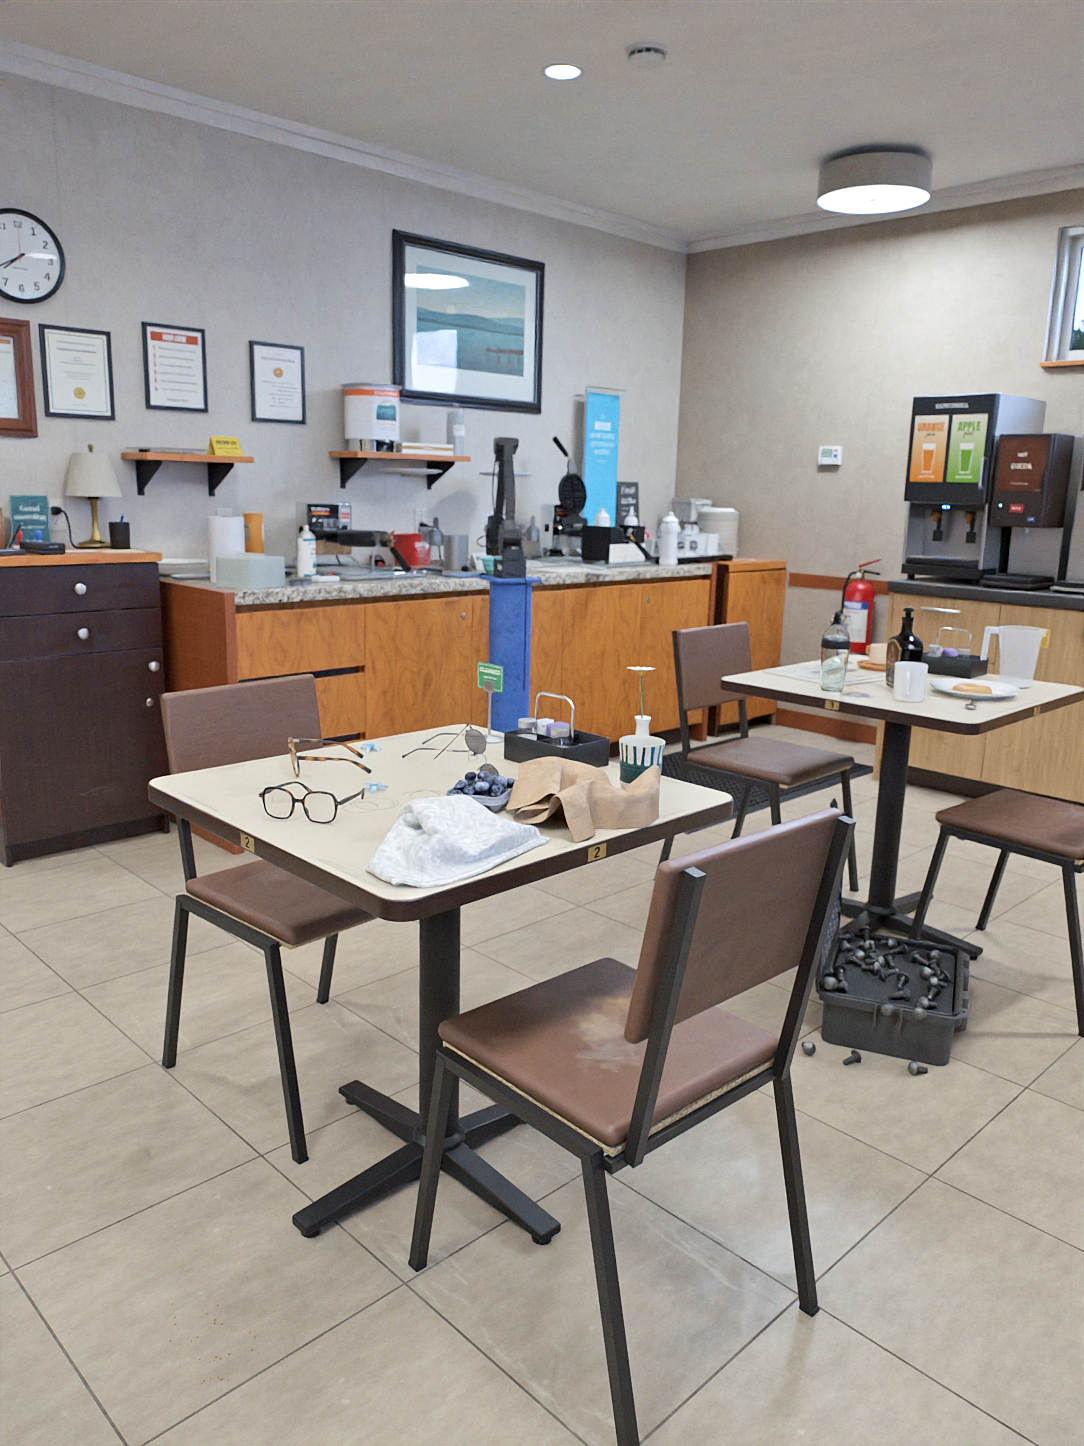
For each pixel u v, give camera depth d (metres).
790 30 3.236
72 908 3.204
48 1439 1.444
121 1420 1.476
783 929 1.516
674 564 5.167
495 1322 1.665
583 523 5.332
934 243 4.975
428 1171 1.697
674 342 6.024
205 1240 1.827
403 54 3.492
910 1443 1.471
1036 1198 1.991
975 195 4.798
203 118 3.958
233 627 3.539
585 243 5.424
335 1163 2.042
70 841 3.691
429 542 4.396
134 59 3.591
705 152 4.432
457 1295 1.718
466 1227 1.875
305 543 3.988
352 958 2.917
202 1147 2.080
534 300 5.235
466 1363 1.586
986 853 3.902
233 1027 2.536
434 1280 1.749
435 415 4.949
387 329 4.689
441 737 2.273
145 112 3.829
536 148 4.436
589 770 1.876
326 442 4.571
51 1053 2.403
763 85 3.681
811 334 5.486
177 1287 1.720
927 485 4.530
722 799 1.871
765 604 5.677
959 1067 2.440
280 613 3.664
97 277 3.809
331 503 4.356
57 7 3.204
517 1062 1.557
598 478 5.664
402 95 3.864
